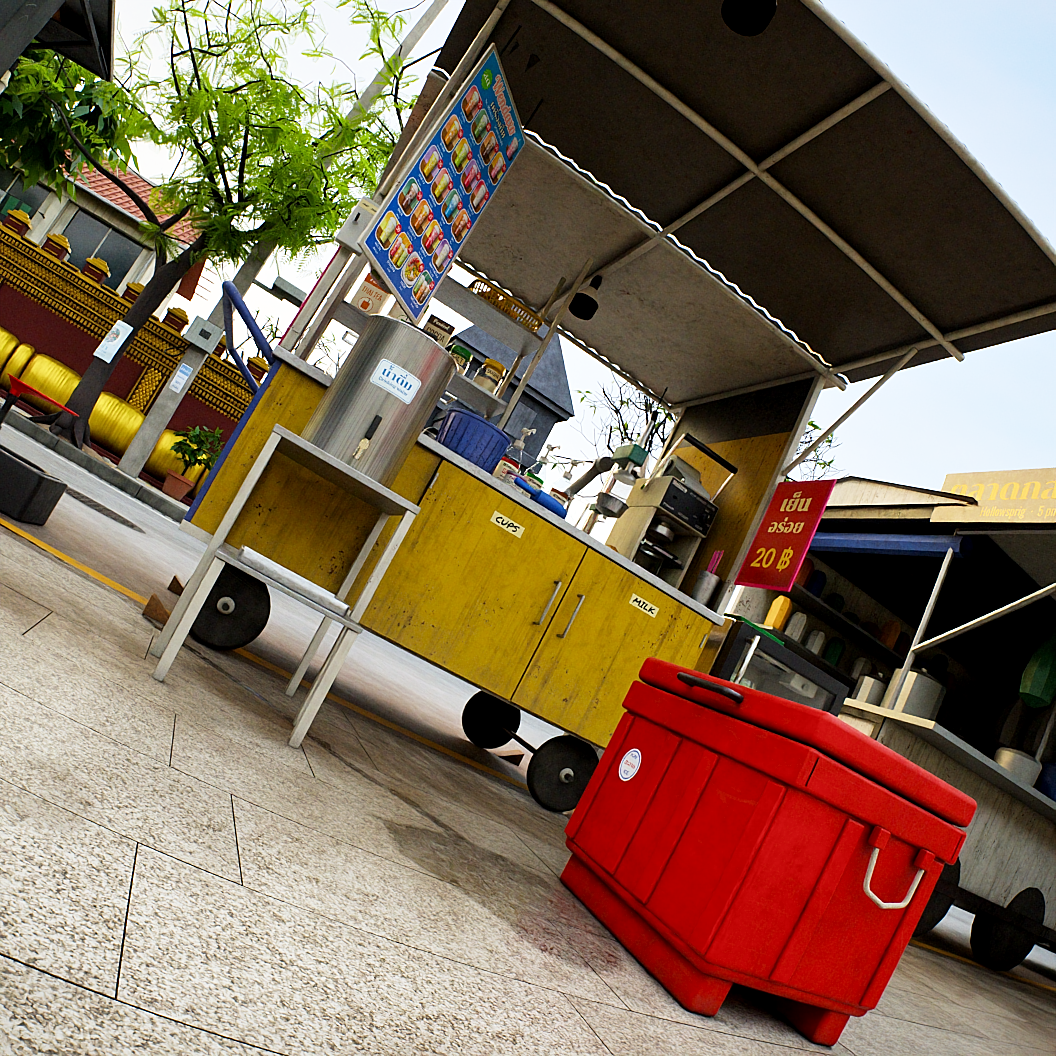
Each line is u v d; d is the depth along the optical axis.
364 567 2.246
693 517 2.857
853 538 4.354
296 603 5.970
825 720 1.173
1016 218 1.706
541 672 2.410
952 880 3.691
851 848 1.195
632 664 2.516
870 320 2.428
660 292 2.910
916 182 1.816
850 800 1.189
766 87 1.794
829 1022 1.229
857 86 1.656
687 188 2.280
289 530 2.175
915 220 1.944
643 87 1.994
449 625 2.313
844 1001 1.216
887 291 2.199
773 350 2.881
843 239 2.127
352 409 1.905
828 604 5.118
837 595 5.112
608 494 2.762
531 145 2.388
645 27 1.786
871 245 2.116
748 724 1.323
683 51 1.813
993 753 5.532
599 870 1.483
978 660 5.485
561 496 2.851
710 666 2.738
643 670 1.706
